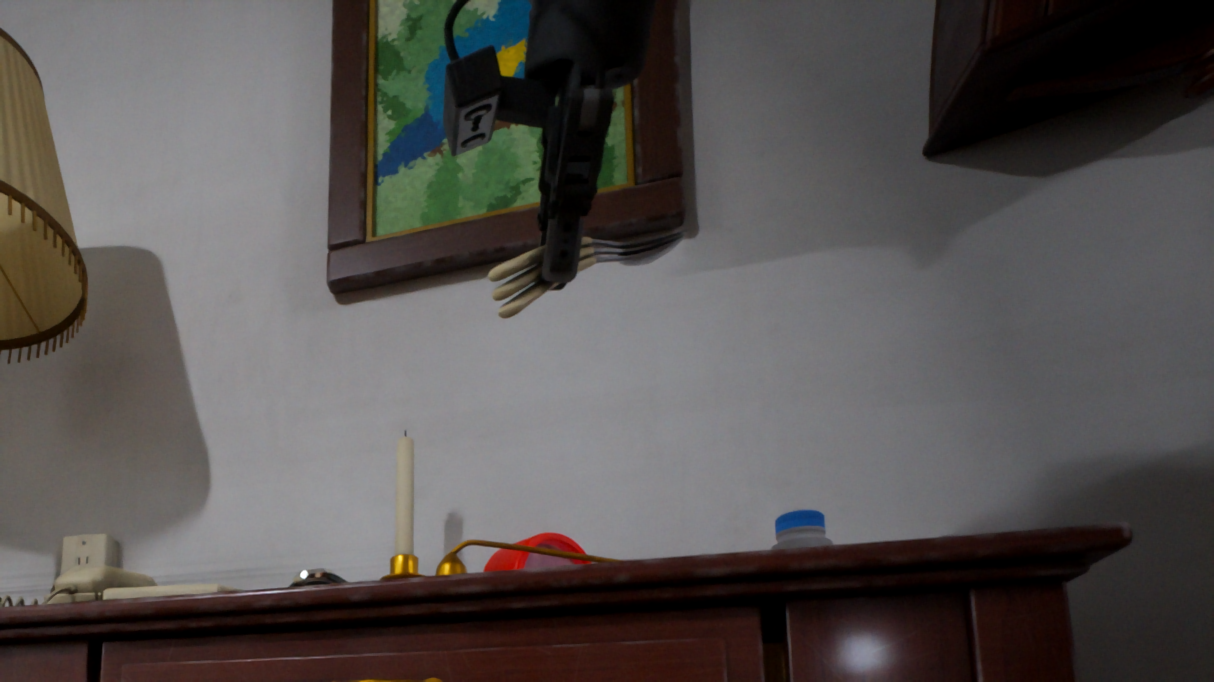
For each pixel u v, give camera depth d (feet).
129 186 4.516
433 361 3.787
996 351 3.079
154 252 4.395
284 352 4.048
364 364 3.897
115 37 4.714
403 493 3.360
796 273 3.340
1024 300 3.081
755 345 3.348
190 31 4.544
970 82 2.986
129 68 4.645
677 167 3.456
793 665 1.959
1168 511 2.864
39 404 4.493
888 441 3.142
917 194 3.247
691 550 3.307
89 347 4.441
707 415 3.366
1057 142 3.143
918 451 3.105
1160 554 2.850
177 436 4.176
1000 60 2.930
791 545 2.678
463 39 3.945
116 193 4.538
